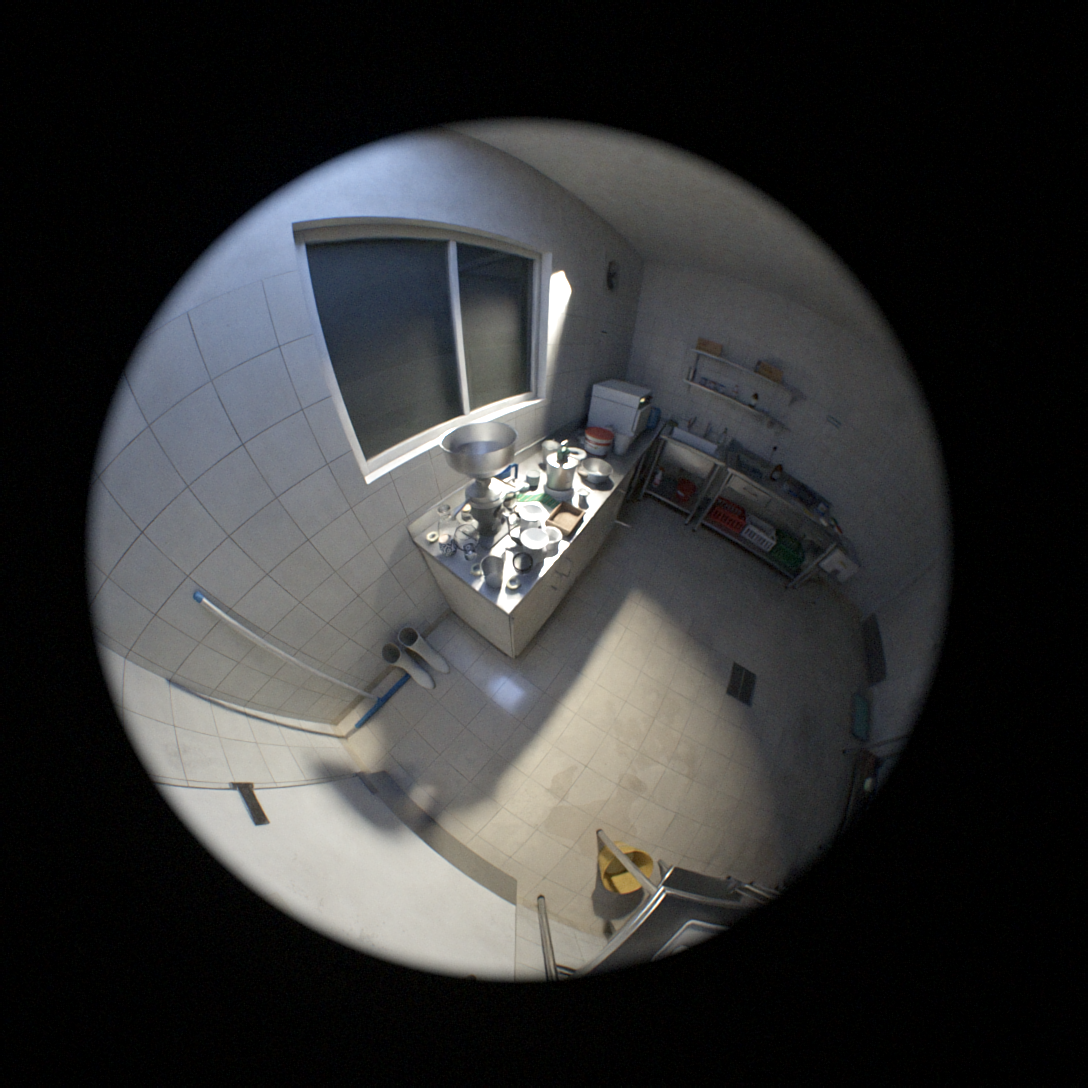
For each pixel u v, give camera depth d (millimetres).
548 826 890
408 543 1136
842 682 1056
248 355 280
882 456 733
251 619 575
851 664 1129
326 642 931
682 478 2401
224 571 451
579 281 976
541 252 726
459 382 971
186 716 259
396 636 1380
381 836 521
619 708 1357
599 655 1605
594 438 1501
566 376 1458
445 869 523
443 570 1169
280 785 431
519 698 1425
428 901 298
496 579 904
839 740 719
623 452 1646
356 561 921
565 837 836
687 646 1599
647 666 1530
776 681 1284
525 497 1315
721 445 2011
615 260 1029
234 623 492
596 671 1531
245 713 559
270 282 201
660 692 1399
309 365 432
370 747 1139
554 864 716
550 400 1471
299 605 749
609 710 1354
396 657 1384
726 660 1485
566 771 1117
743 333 1225
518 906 472
